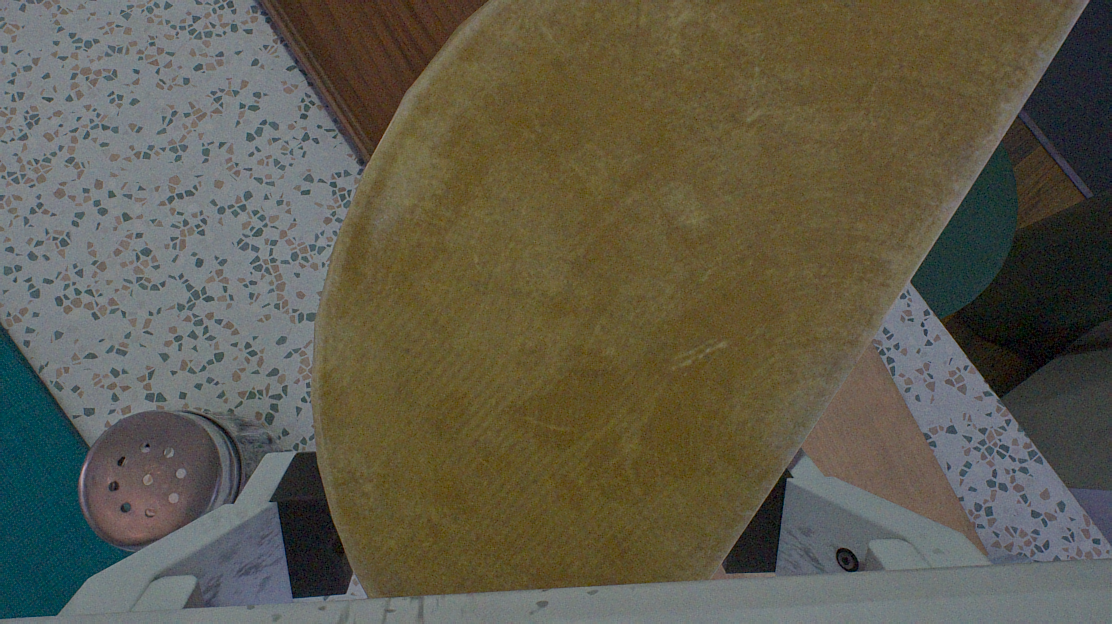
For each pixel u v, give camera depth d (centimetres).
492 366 9.0
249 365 44.0
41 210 45.2
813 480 10.5
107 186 45.8
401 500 9.5
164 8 48.5
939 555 8.7
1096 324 138.4
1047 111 154.4
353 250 8.7
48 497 41.0
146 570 8.5
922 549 8.8
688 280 8.8
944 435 45.6
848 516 9.8
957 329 143.7
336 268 8.7
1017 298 127.0
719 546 9.7
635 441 9.2
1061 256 115.1
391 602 7.0
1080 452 96.2
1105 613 6.7
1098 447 94.5
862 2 8.1
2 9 47.8
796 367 9.0
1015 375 140.4
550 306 8.8
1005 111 8.4
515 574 9.8
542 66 8.2
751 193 8.5
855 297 8.8
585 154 8.4
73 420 42.8
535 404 9.1
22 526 40.6
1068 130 153.8
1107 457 90.7
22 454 41.4
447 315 8.8
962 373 46.5
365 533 9.6
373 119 47.0
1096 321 120.4
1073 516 45.0
